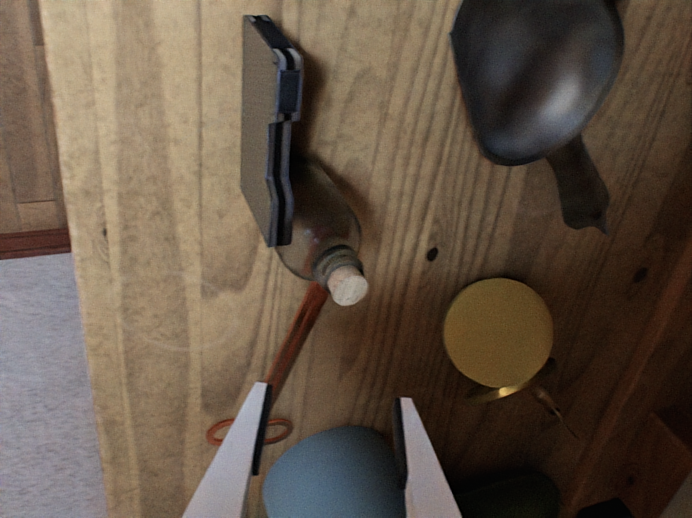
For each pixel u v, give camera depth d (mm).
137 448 421
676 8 376
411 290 429
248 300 385
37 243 1221
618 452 636
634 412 602
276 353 417
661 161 446
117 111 296
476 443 565
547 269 467
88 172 307
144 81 292
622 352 566
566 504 674
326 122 337
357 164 358
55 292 1131
